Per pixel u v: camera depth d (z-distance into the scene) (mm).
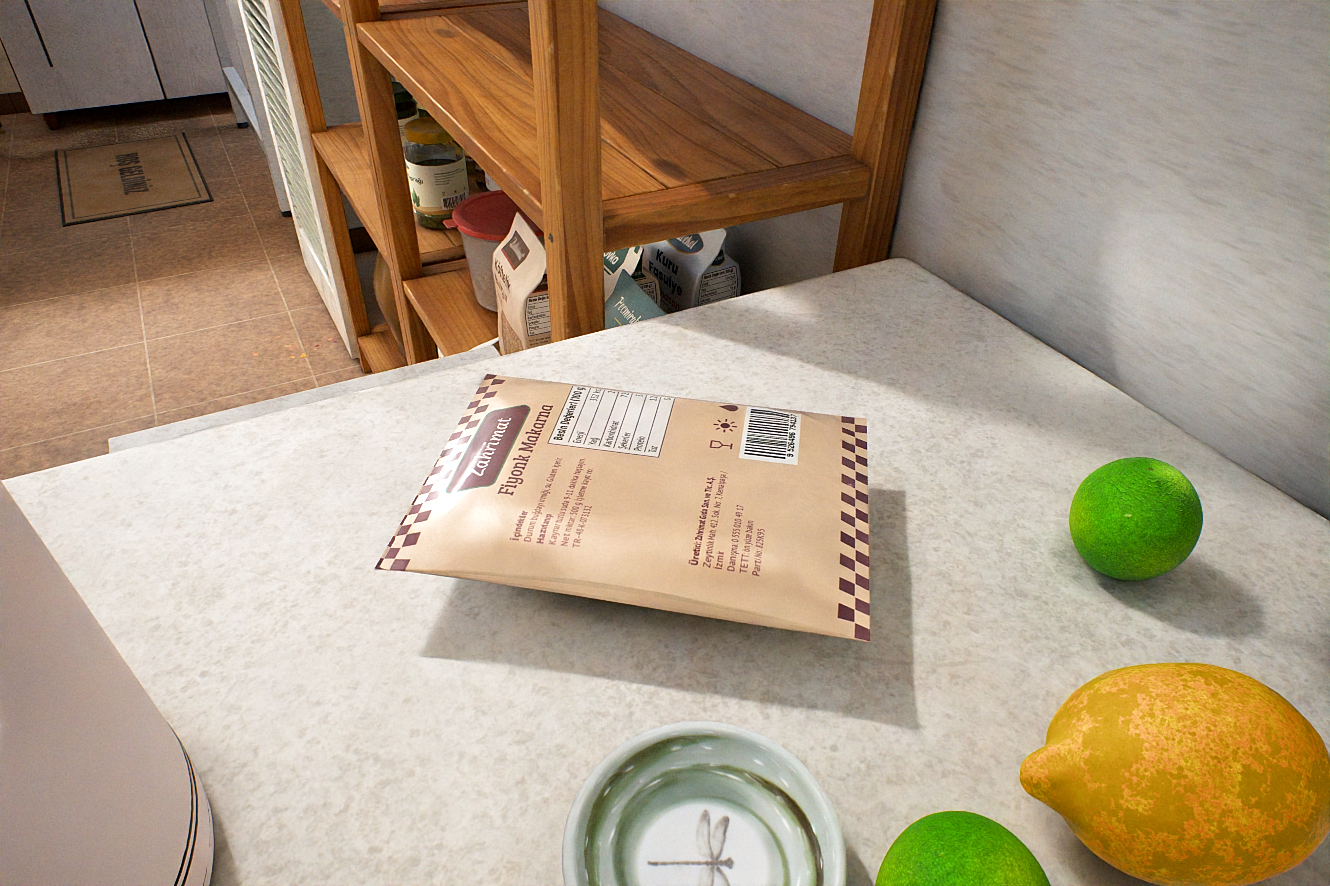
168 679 373
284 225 2674
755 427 437
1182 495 395
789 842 313
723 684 377
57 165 2990
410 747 350
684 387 552
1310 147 467
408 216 1207
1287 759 280
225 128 3321
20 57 3048
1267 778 277
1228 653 397
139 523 446
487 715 363
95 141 3184
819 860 302
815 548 379
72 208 2716
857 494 418
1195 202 530
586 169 595
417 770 342
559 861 316
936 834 275
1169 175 540
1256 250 507
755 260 990
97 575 418
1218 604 420
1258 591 427
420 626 398
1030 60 604
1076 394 557
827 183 707
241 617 400
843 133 781
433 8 1115
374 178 1209
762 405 539
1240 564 442
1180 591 426
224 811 328
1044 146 613
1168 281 560
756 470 411
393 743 351
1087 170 589
